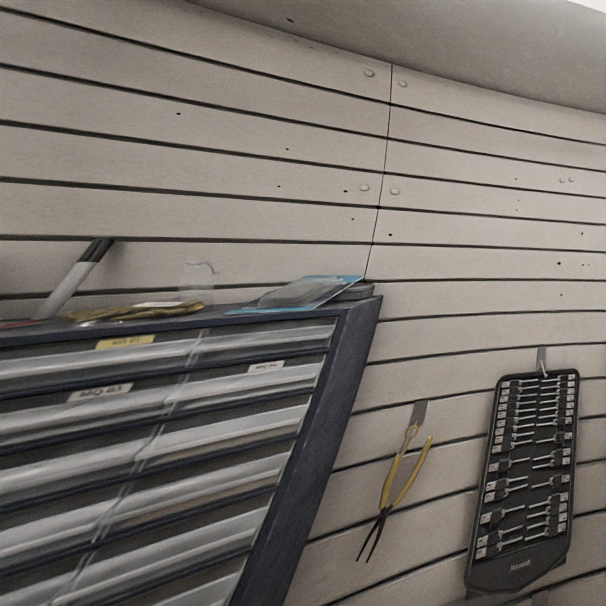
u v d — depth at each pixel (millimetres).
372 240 756
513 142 877
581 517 823
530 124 898
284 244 714
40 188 660
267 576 595
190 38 729
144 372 550
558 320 853
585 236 906
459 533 750
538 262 855
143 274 669
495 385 791
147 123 696
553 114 924
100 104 688
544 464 788
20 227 650
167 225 682
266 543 561
